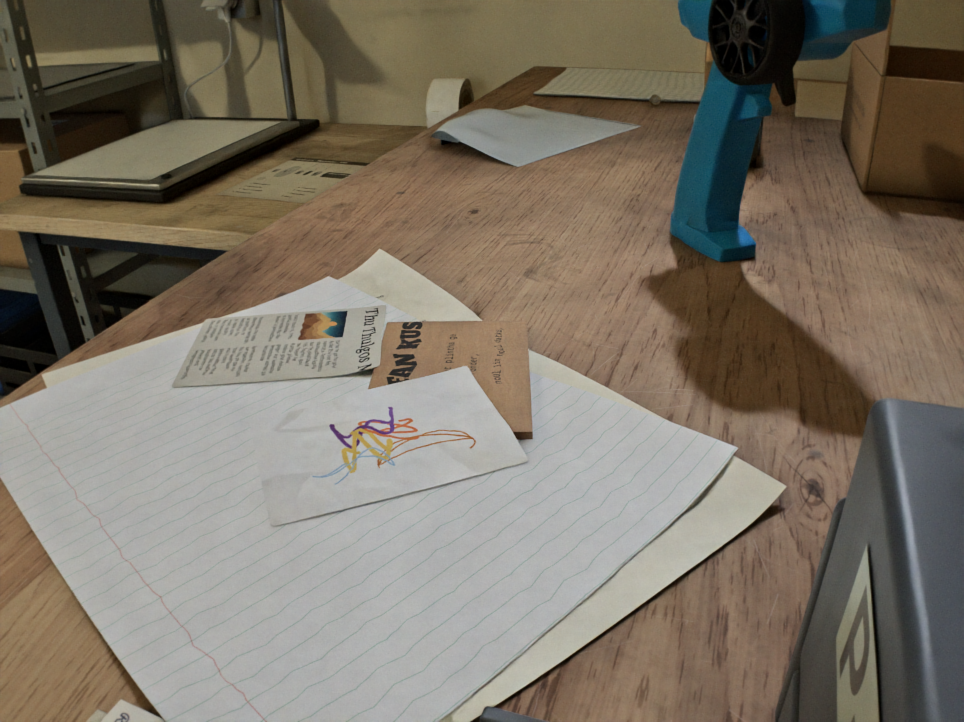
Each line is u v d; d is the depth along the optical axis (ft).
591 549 0.875
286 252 1.718
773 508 0.930
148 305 1.502
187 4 4.989
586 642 0.762
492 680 0.726
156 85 5.380
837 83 3.343
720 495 0.943
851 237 1.699
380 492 0.976
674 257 1.620
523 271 1.579
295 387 1.207
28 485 1.005
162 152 4.182
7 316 5.856
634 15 4.158
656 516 0.917
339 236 1.792
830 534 0.466
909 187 1.911
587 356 1.270
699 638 0.764
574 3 4.230
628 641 0.766
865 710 0.291
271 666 0.742
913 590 0.281
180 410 1.159
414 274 1.500
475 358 1.242
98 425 1.128
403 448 1.044
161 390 1.211
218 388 1.211
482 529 0.914
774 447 1.037
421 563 0.868
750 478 0.949
